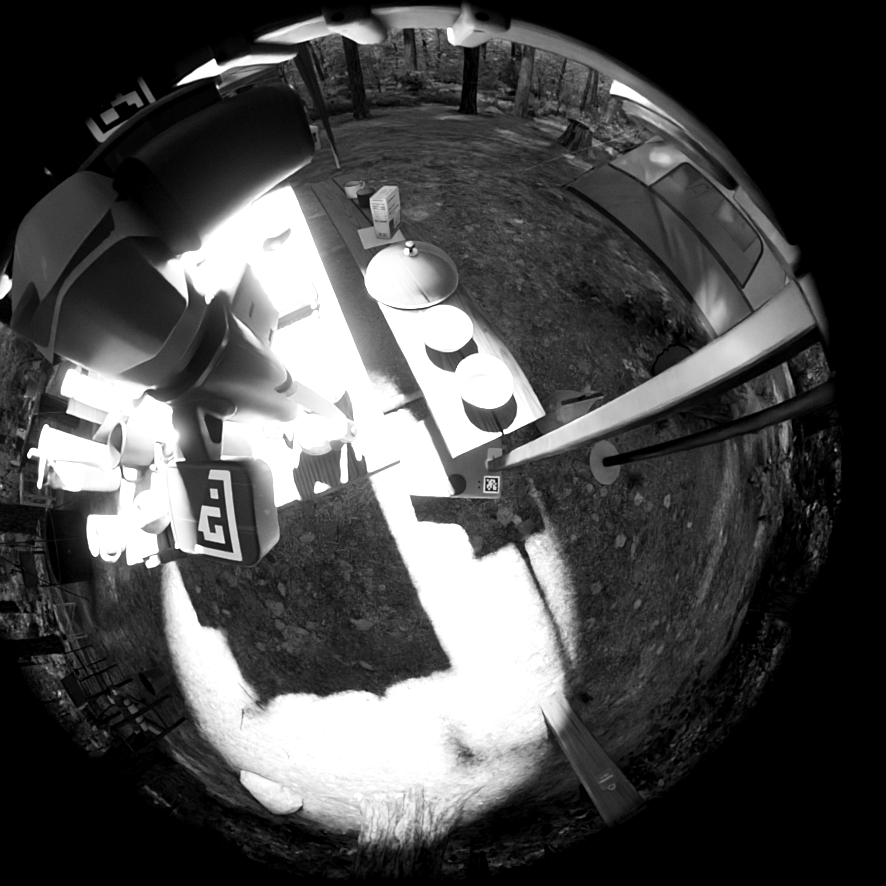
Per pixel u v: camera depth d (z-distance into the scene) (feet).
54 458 0.484
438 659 2.798
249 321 0.306
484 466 2.828
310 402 0.486
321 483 0.977
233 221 1.577
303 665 2.874
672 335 3.488
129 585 3.282
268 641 2.982
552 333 3.664
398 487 3.366
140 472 1.078
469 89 6.381
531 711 2.319
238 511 0.284
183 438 0.263
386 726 2.501
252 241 1.415
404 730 2.455
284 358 1.111
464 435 1.995
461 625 2.892
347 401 1.037
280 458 1.019
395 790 1.842
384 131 7.300
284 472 1.005
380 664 2.836
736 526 2.254
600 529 2.967
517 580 2.969
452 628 2.897
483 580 3.011
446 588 3.040
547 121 11.379
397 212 2.323
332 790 1.822
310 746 2.353
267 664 2.879
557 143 7.115
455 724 2.422
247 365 0.283
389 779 2.003
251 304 0.309
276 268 1.165
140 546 0.979
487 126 7.568
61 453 0.530
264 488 0.324
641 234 3.898
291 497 0.979
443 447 2.909
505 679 2.588
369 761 2.220
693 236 2.243
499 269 4.029
